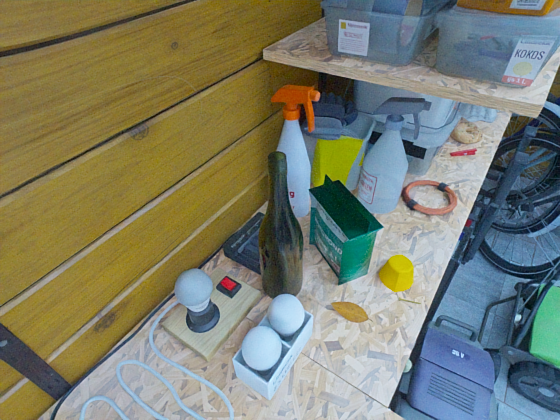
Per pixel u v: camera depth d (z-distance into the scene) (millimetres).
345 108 857
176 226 653
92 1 397
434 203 861
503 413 1394
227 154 701
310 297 675
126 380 574
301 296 678
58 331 523
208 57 569
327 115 791
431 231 794
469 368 1236
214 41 567
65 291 508
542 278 1370
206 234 743
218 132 655
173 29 497
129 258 586
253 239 761
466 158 994
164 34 488
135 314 652
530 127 1287
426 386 1196
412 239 778
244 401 545
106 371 586
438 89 522
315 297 675
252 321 645
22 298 460
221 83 620
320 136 783
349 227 600
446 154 1011
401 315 644
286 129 706
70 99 416
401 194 890
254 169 806
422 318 638
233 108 666
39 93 387
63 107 413
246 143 741
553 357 1293
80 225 488
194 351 598
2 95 362
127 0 428
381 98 868
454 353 1283
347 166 835
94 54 420
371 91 870
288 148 723
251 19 620
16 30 353
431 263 728
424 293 676
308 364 583
